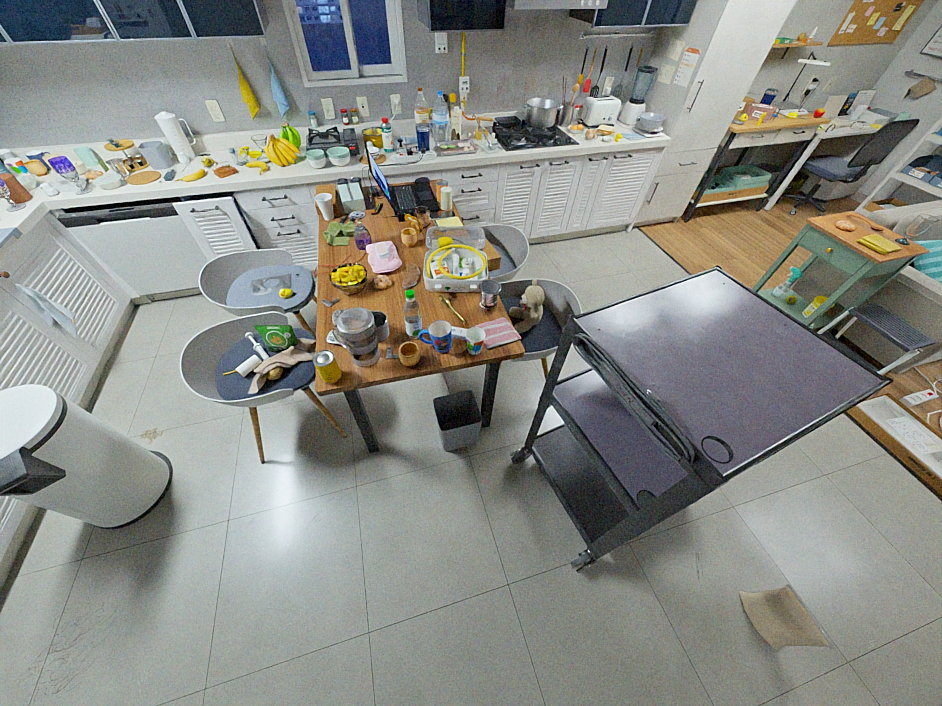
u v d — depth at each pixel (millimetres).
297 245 2564
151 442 1911
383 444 1926
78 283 2100
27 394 1294
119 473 1503
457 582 1519
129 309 2543
